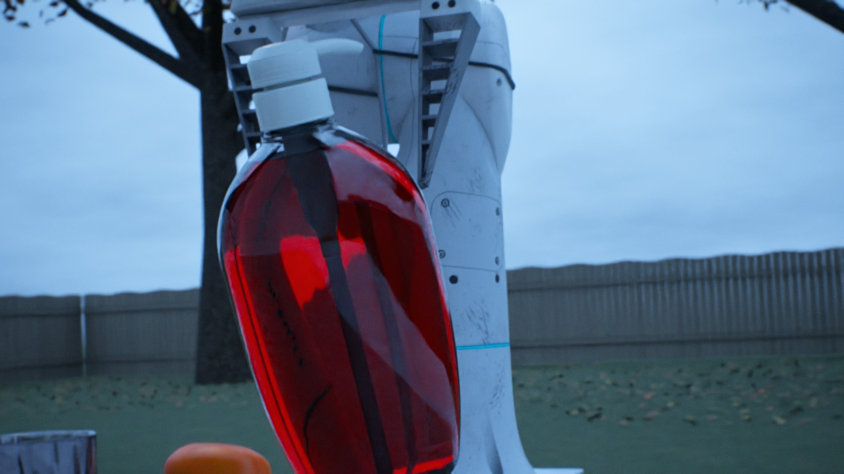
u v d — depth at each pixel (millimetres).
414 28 1070
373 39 1071
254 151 680
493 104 1062
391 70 1062
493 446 1051
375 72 1059
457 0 653
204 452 944
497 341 1068
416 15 1082
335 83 1070
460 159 1055
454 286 1047
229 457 941
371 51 1067
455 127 1054
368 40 1063
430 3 657
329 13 682
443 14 653
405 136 1077
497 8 1089
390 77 1063
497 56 1055
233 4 696
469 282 1052
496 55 1054
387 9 675
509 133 1095
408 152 1067
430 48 656
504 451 1055
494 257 1074
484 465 1036
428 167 639
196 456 941
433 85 1057
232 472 934
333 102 1075
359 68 1066
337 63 1070
